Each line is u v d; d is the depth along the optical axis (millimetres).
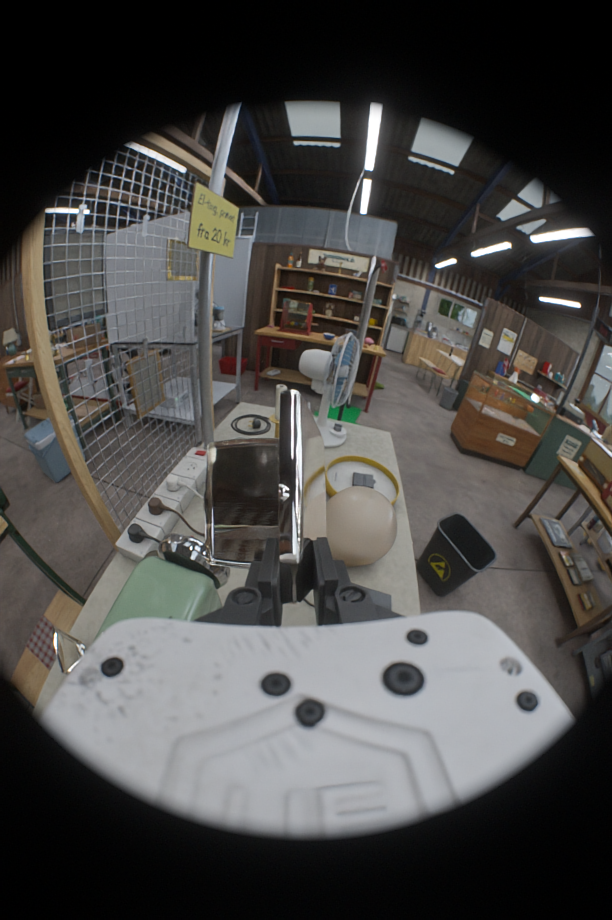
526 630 1032
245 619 67
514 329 3046
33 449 1264
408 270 6348
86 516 1287
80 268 392
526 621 1083
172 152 347
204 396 646
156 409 2039
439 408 3834
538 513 2002
